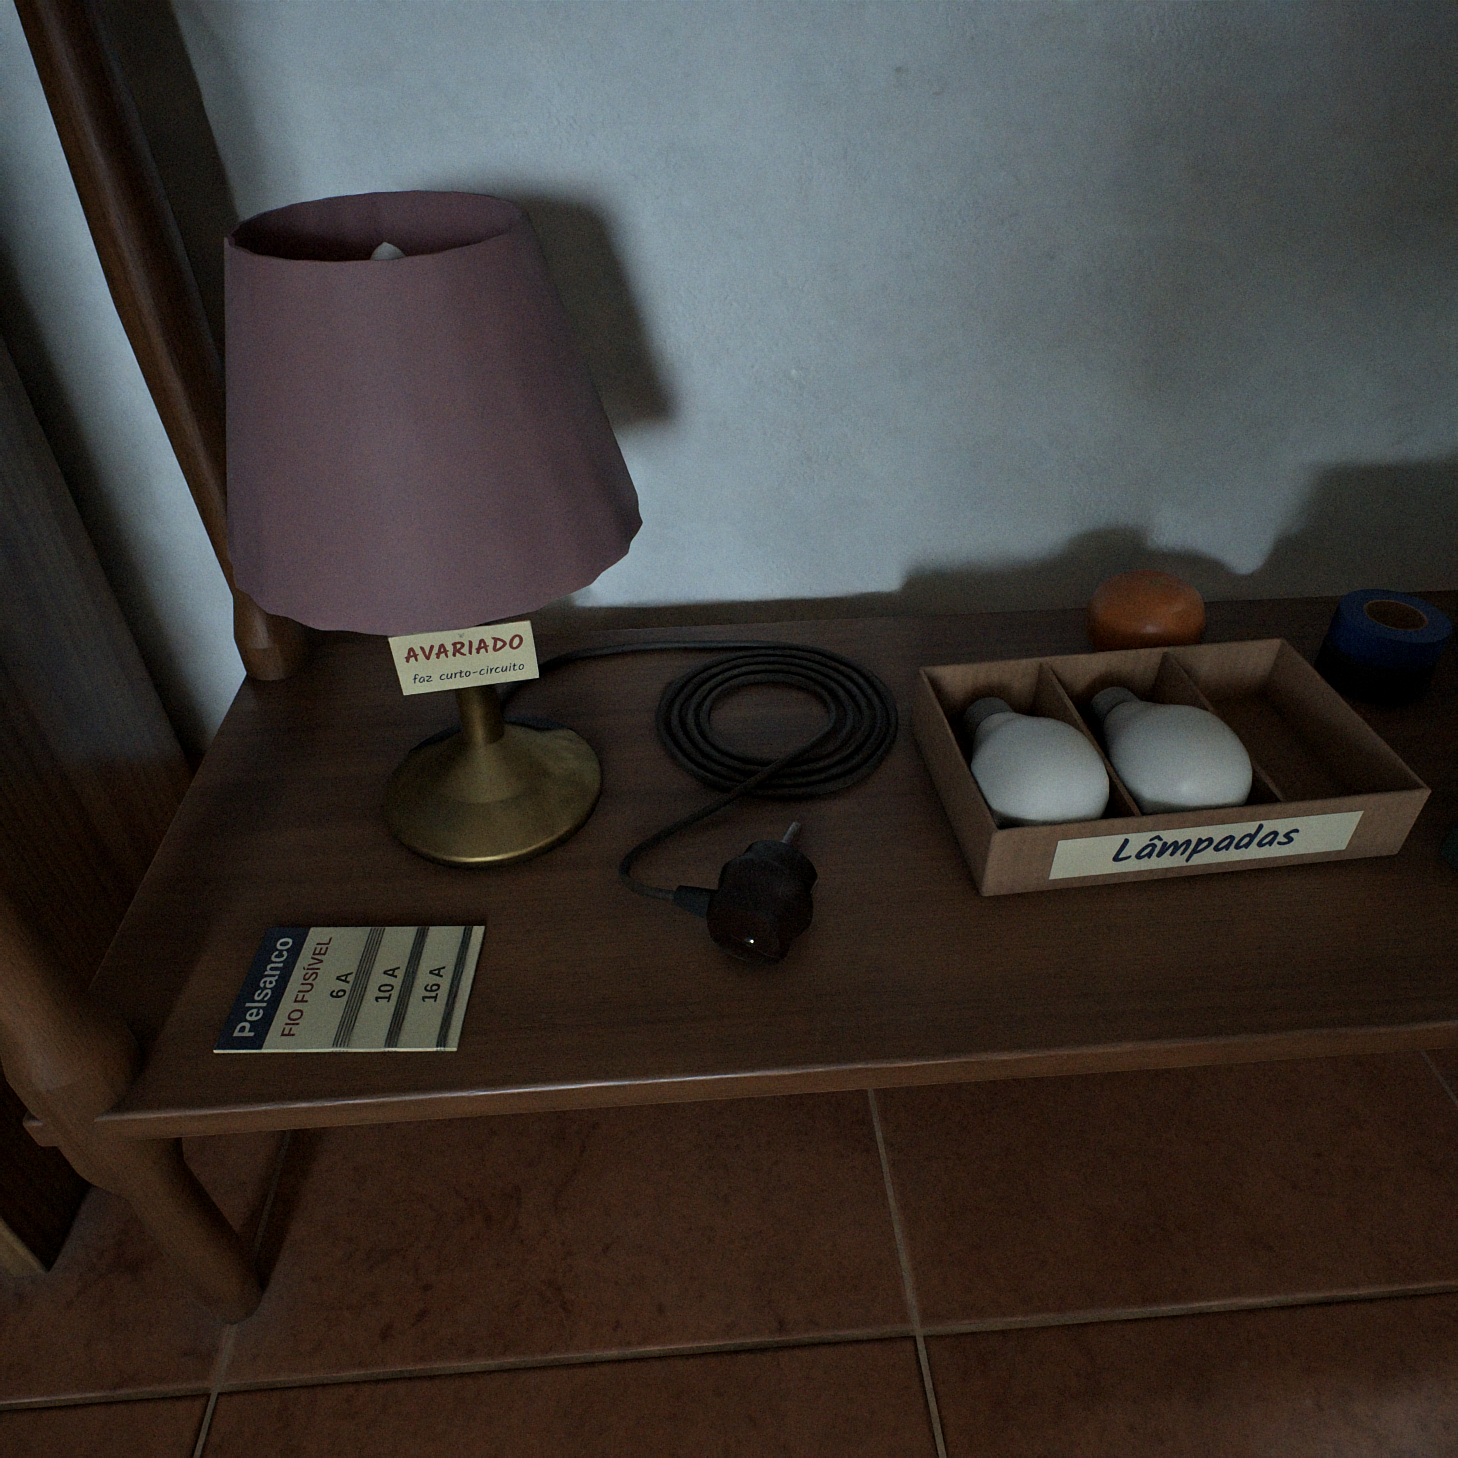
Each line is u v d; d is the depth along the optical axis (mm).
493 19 484
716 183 533
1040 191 547
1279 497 669
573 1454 469
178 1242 459
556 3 482
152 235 464
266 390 346
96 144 439
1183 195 553
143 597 656
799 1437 473
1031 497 656
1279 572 704
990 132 528
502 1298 522
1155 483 657
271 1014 422
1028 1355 499
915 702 550
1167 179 547
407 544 358
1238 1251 536
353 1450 471
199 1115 392
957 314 583
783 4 489
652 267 556
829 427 618
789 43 498
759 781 520
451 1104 399
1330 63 520
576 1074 401
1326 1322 509
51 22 413
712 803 507
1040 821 452
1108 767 480
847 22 495
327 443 345
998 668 545
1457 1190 560
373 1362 500
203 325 499
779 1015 421
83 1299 524
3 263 533
